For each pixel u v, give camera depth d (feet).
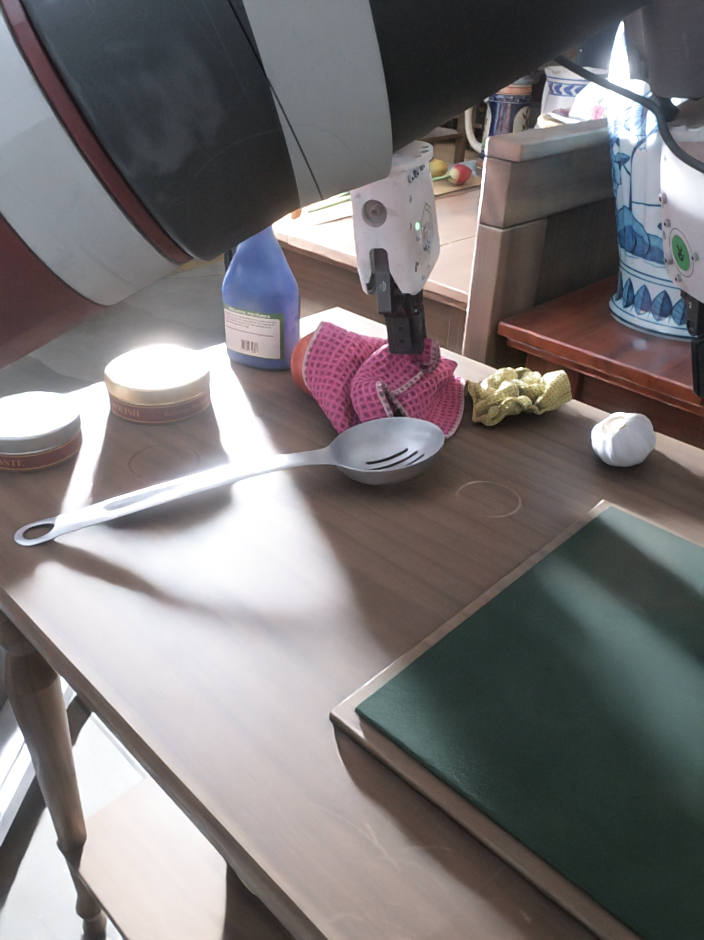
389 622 1.675
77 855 3.076
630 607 1.684
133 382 2.339
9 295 0.686
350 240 3.858
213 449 2.259
